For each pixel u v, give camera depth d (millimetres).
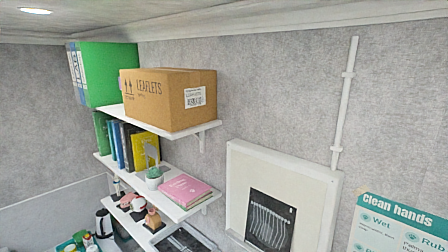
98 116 1329
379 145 568
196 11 733
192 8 728
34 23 1115
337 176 613
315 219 670
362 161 603
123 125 1120
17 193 1703
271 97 750
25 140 1667
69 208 1977
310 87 654
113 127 1171
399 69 509
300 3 556
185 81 781
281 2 557
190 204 916
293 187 698
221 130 949
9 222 1706
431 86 481
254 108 807
